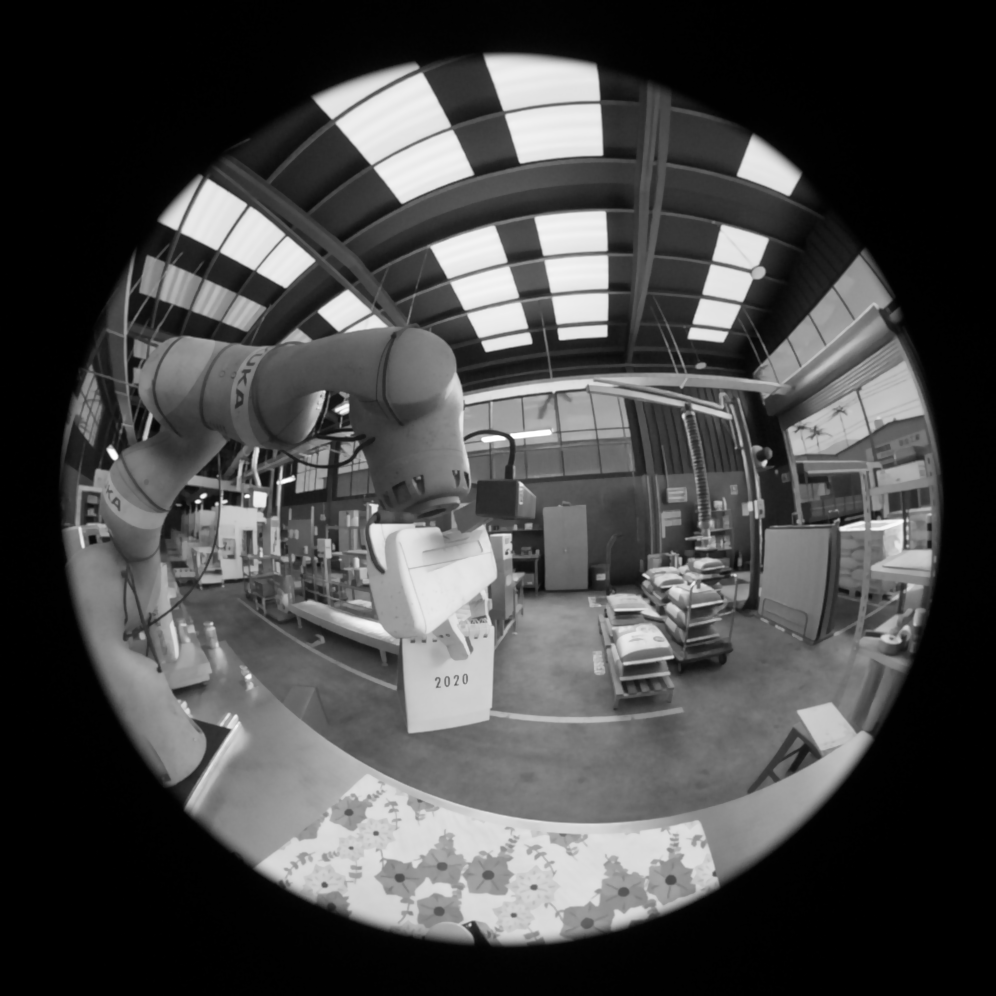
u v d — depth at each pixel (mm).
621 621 2255
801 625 1120
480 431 280
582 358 5962
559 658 2309
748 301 2748
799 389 2418
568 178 1652
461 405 261
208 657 414
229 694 320
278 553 5115
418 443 215
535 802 641
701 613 1695
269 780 151
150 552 138
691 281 2974
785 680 787
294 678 1421
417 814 205
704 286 2954
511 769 894
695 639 1630
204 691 263
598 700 1487
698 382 3406
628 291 3637
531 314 4733
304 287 3020
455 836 167
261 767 169
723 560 4212
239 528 3948
